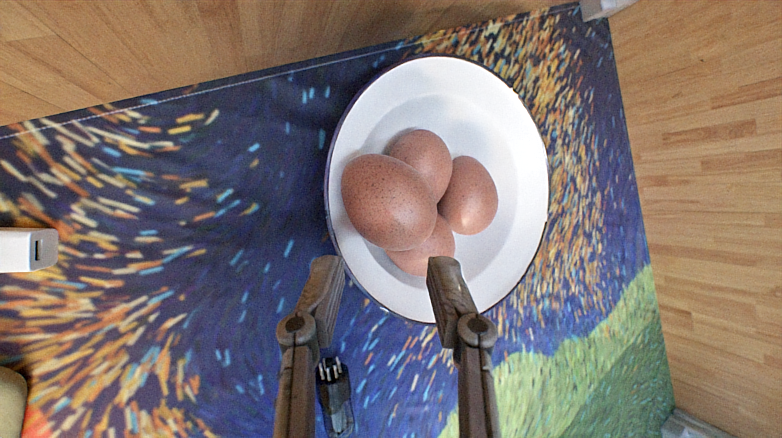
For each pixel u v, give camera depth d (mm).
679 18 347
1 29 116
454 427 337
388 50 278
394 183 167
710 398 487
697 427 507
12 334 187
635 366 484
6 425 176
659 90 388
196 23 154
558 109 376
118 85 184
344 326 276
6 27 116
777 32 293
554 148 377
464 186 250
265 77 237
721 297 420
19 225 185
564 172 387
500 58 333
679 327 485
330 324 96
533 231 283
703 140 371
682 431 510
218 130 226
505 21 333
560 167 384
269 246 246
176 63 183
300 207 254
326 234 264
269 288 247
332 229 197
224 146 228
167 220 216
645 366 496
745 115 333
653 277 489
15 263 167
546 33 360
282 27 188
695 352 479
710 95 350
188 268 223
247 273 240
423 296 246
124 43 149
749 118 331
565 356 410
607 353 450
